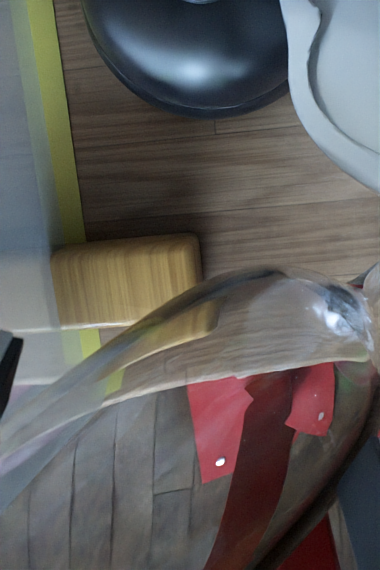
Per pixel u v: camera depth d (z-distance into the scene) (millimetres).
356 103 126
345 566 1293
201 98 201
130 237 248
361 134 124
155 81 198
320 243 241
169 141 238
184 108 214
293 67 141
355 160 121
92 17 196
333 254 242
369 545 97
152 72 194
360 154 120
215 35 182
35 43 233
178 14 180
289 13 143
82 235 250
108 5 187
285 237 242
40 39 233
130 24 186
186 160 239
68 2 229
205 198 242
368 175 118
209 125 235
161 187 242
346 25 129
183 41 184
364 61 124
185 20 180
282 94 215
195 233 245
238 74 191
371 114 122
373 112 121
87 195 246
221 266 248
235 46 184
